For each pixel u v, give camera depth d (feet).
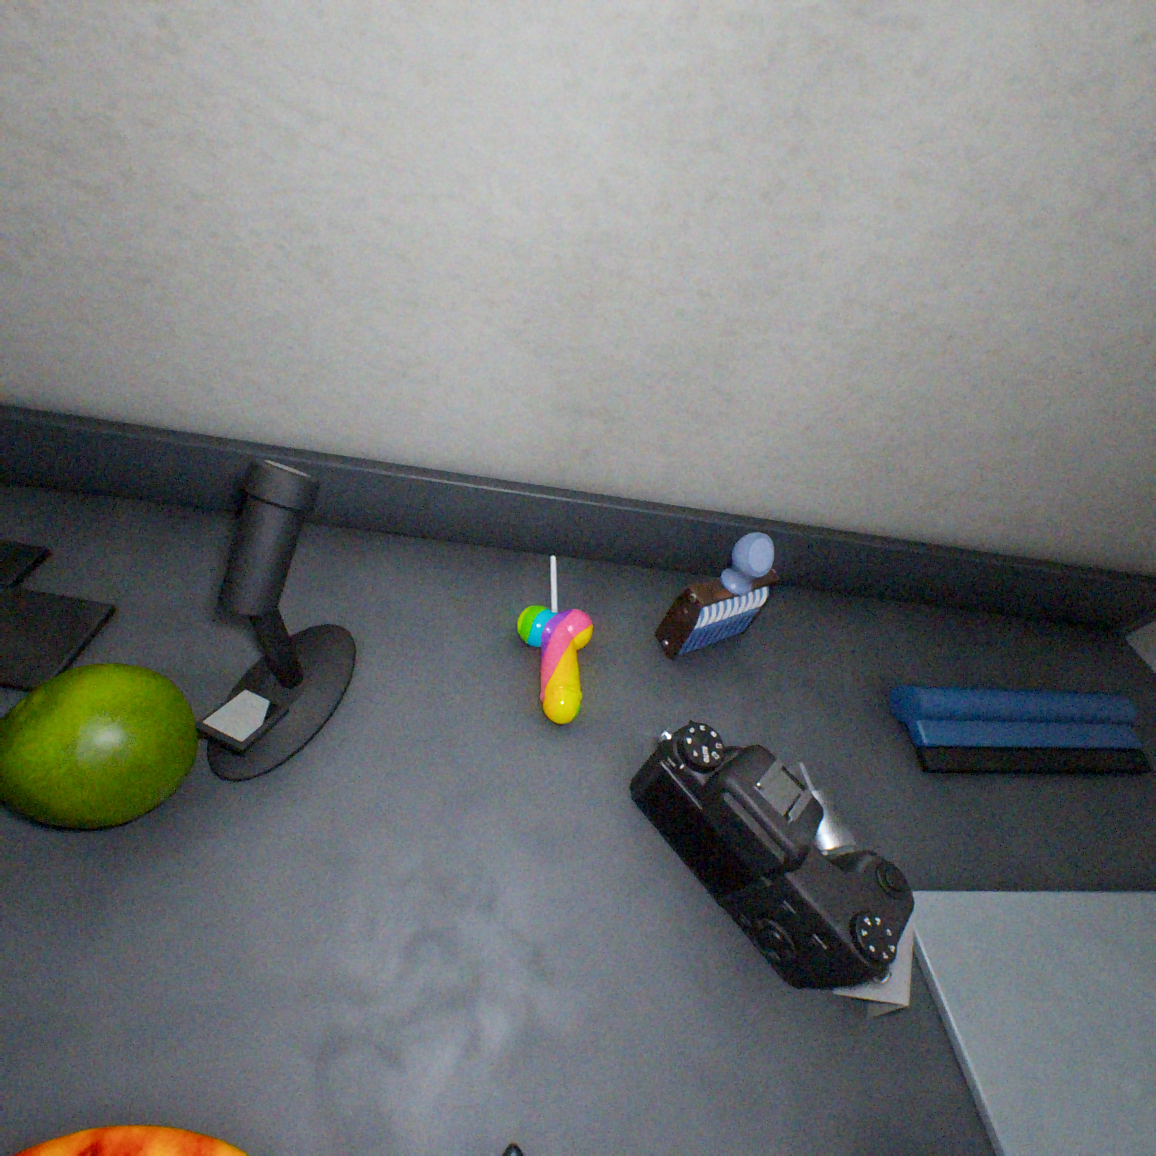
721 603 1.101
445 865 0.847
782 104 0.722
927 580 1.416
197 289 0.914
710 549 1.331
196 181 0.795
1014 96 0.713
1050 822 1.105
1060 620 1.549
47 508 1.164
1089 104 0.718
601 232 0.841
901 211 0.815
